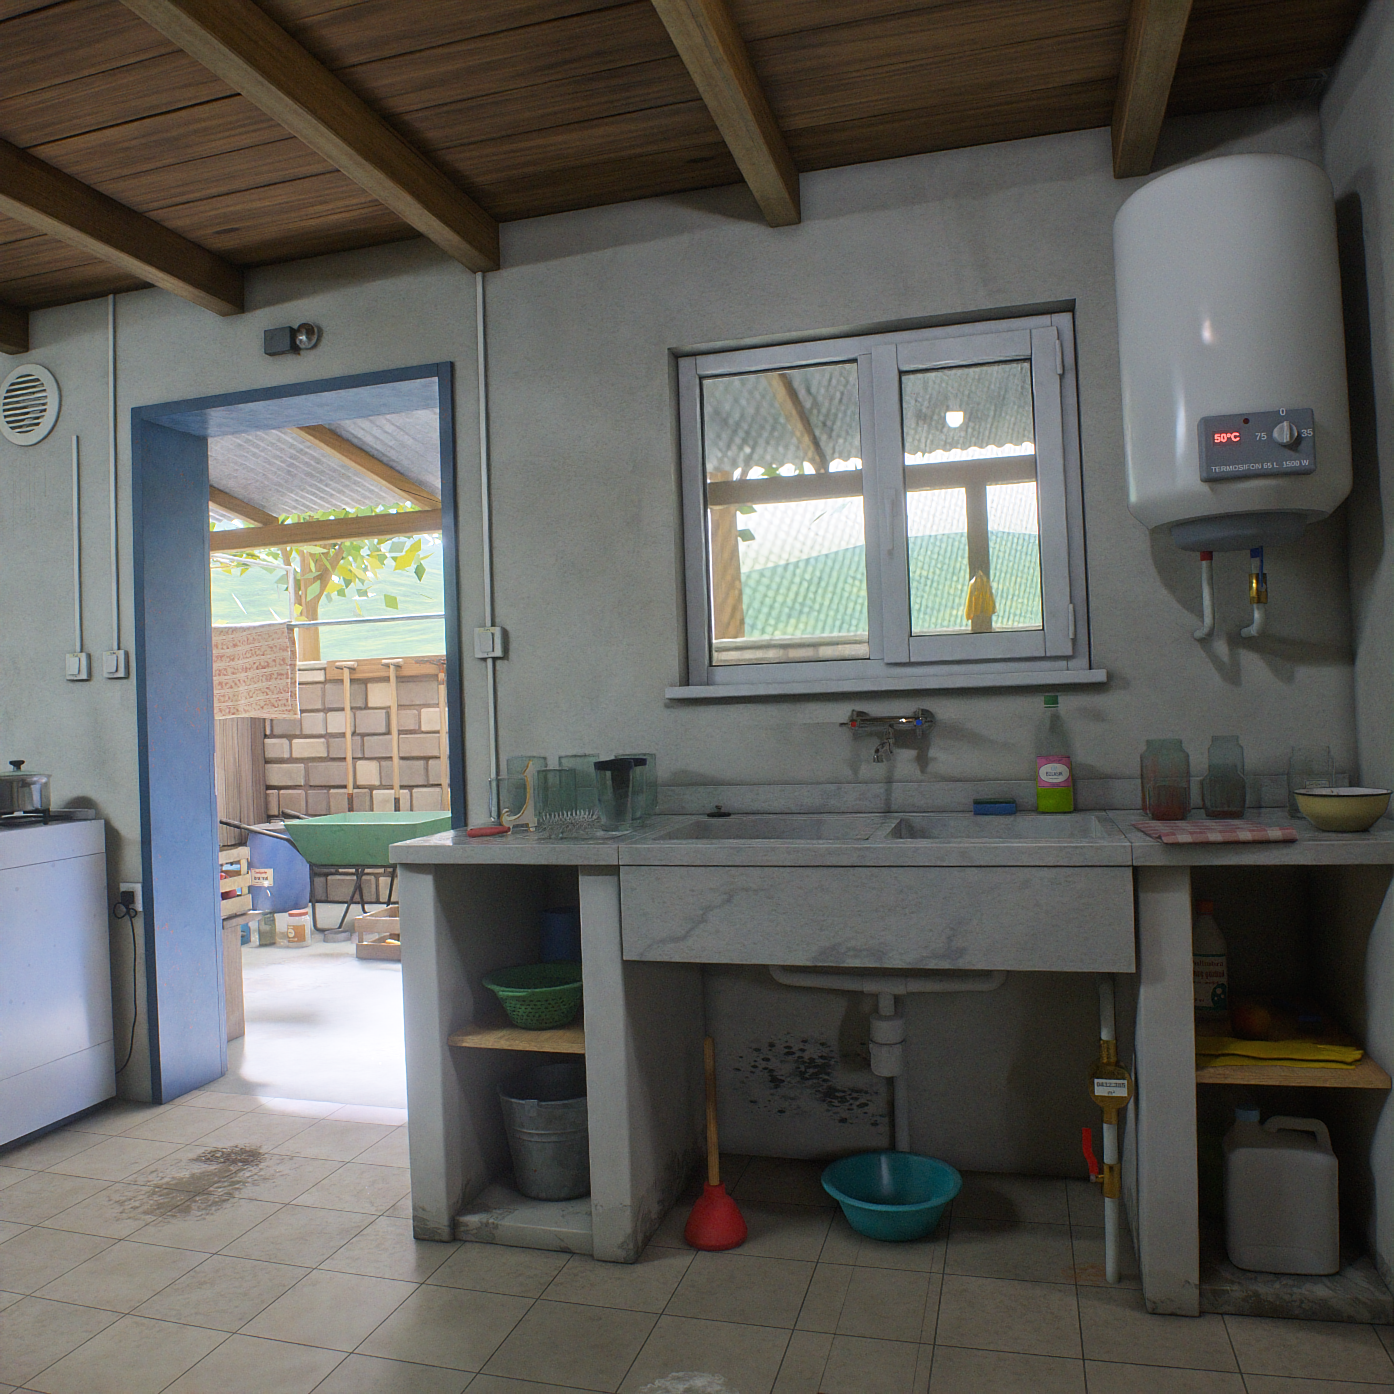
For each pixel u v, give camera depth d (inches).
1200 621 97.04
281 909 254.07
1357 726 93.10
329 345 121.26
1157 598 98.03
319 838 229.44
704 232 109.60
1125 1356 71.44
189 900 132.53
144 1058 127.75
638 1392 69.96
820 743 106.23
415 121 94.72
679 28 74.74
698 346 110.57
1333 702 94.06
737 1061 108.30
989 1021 101.80
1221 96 94.36
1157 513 86.30
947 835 97.87
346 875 265.09
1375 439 85.19
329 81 86.07
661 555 110.66
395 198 98.21
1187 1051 75.77
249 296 124.21
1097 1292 79.65
